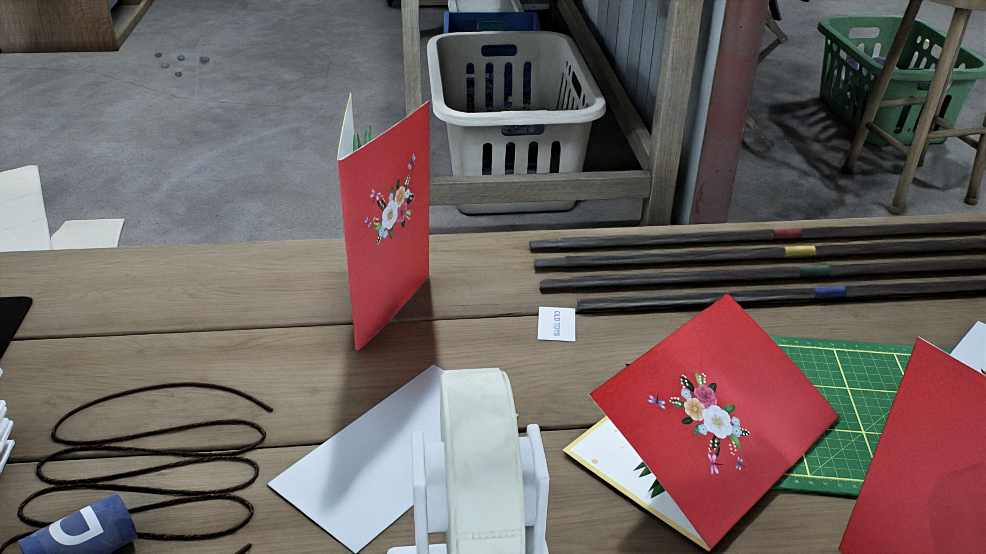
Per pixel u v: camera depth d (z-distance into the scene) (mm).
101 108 3023
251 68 3356
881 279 831
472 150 2310
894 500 517
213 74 3299
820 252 856
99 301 782
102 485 602
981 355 732
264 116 2990
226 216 2431
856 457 634
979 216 934
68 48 3458
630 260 838
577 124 2292
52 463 620
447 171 2676
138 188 2556
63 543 524
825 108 3126
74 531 530
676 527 578
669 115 2134
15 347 727
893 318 780
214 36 3648
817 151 2834
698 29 2017
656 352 630
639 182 2241
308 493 599
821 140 2904
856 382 703
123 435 644
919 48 3070
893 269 832
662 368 623
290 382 696
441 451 397
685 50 2043
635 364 617
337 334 748
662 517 585
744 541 574
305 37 3656
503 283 816
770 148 2847
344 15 3905
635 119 2525
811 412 655
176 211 2449
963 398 457
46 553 519
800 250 853
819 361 724
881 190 2620
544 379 704
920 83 2810
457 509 355
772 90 3258
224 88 3188
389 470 618
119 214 2431
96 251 850
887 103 2574
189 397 680
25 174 2605
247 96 3131
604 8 3117
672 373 624
